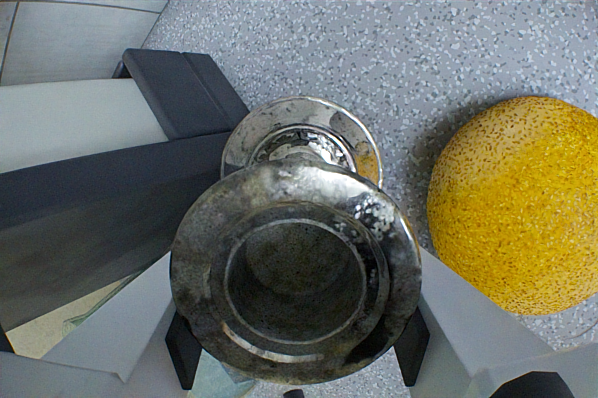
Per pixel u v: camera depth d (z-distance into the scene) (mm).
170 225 275
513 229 145
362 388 306
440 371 50
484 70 192
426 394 55
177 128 218
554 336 204
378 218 53
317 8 237
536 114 145
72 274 221
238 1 269
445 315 54
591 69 157
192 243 54
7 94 156
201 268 55
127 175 173
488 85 194
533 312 162
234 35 280
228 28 281
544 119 142
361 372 302
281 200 53
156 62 239
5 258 136
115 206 175
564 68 166
